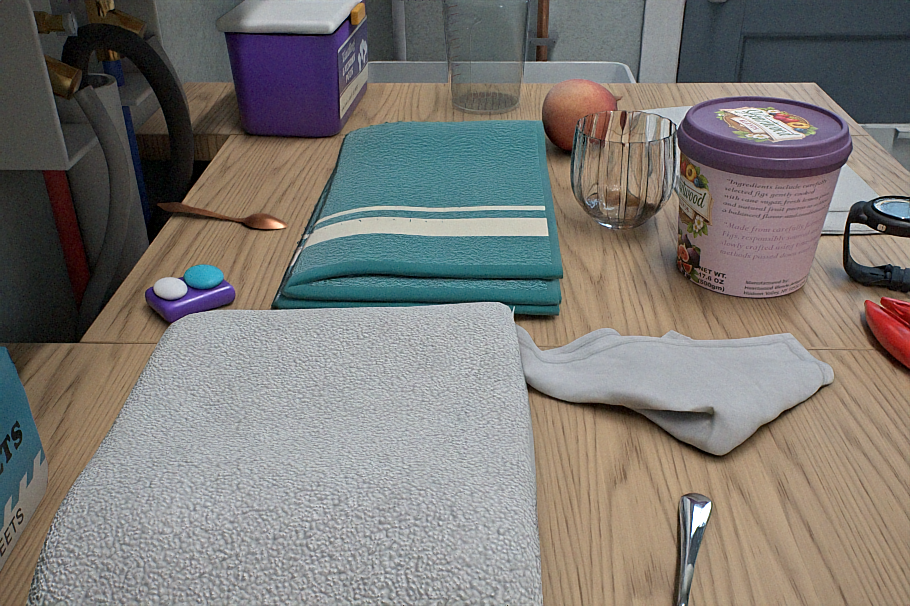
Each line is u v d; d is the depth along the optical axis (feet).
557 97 2.816
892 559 1.410
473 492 1.229
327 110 3.005
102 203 2.573
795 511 1.501
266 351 1.610
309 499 1.211
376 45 6.078
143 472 1.258
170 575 1.145
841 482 1.562
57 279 2.590
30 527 1.482
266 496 1.218
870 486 1.553
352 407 1.471
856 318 2.028
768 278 2.076
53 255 2.565
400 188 2.500
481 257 2.135
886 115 6.262
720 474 1.580
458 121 3.203
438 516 1.186
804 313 2.048
